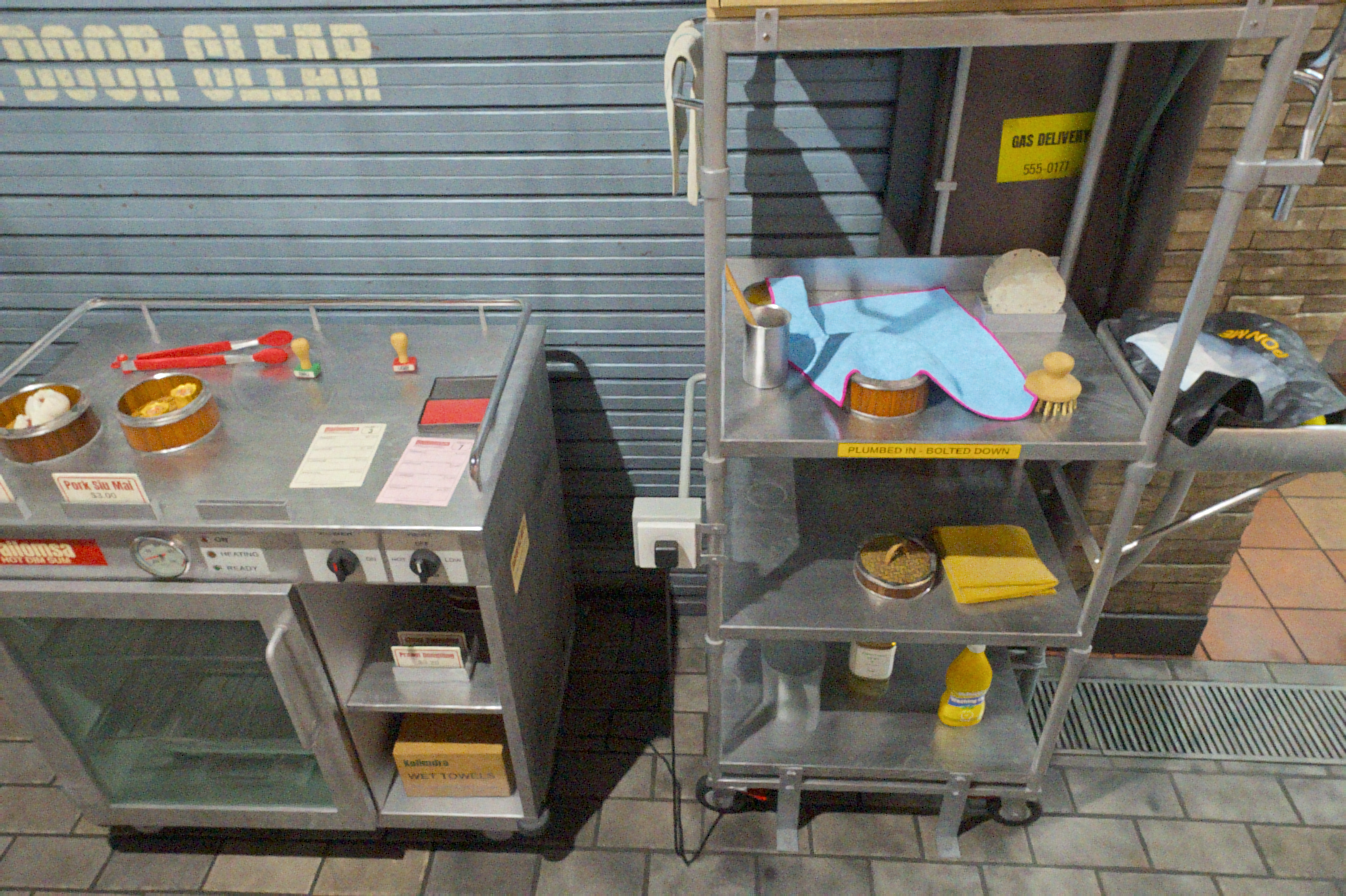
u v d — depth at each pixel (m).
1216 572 1.991
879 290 1.614
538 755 1.677
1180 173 1.428
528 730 1.588
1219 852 1.773
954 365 1.411
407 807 1.693
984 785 1.723
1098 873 1.747
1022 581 1.532
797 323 1.444
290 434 1.425
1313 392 1.299
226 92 1.596
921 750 1.727
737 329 1.521
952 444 1.265
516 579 1.483
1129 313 1.470
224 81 1.585
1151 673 2.105
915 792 1.732
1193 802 1.854
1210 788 1.878
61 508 1.300
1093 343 1.454
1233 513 1.902
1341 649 2.146
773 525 1.692
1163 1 0.950
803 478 1.797
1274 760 1.922
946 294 1.590
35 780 1.972
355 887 1.761
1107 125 1.422
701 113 1.306
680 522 1.371
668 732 2.011
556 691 1.851
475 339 1.639
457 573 1.316
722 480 1.329
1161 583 2.025
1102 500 1.900
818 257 1.587
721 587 1.454
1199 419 1.214
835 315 1.543
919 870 1.756
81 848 1.847
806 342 1.420
